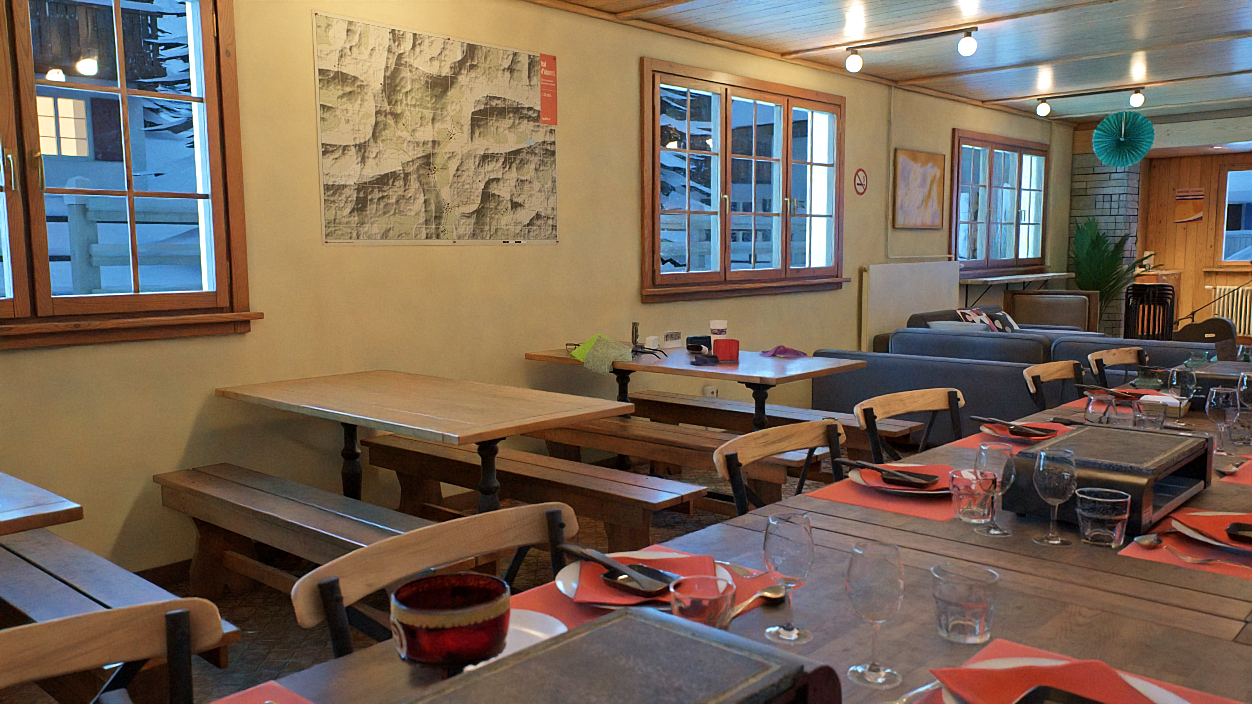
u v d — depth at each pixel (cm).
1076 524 183.7
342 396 362.7
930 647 128.3
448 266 472.0
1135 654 126.4
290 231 411.5
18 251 336.7
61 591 247.4
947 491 198.7
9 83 332.0
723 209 622.3
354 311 436.0
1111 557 164.7
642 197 568.7
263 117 399.9
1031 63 705.4
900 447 630.2
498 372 499.3
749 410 502.6
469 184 477.6
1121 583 152.4
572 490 349.5
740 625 135.7
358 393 369.8
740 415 500.6
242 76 392.6
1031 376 322.0
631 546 351.2
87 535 361.9
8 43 331.3
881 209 778.4
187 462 386.4
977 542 172.8
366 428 444.5
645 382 583.4
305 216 416.0
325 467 430.6
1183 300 1267.7
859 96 742.0
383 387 385.0
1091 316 918.0
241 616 351.8
